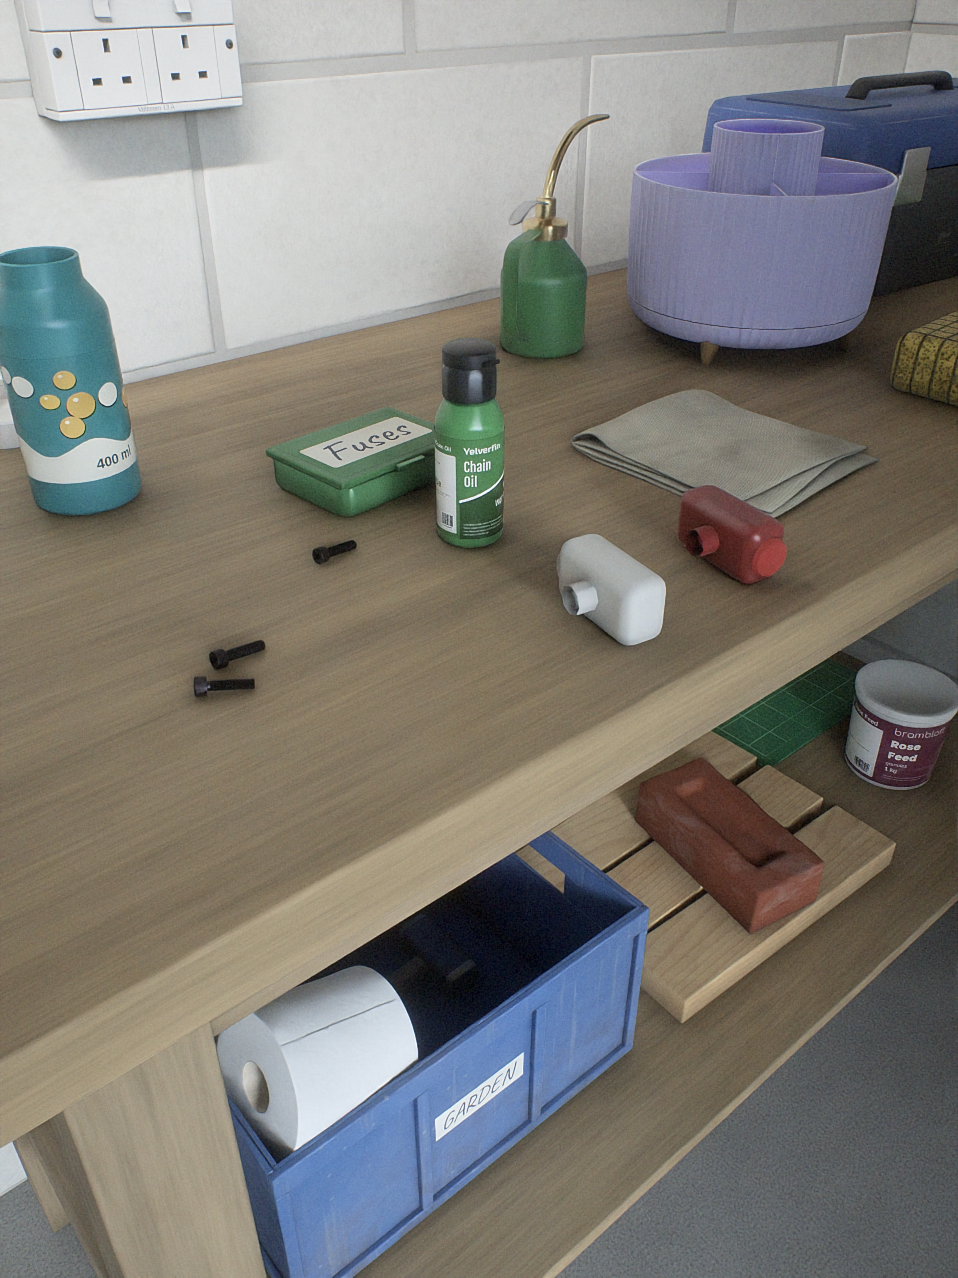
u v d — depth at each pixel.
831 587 0.606
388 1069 0.819
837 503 0.698
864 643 1.804
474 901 1.217
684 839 1.236
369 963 1.166
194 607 0.587
